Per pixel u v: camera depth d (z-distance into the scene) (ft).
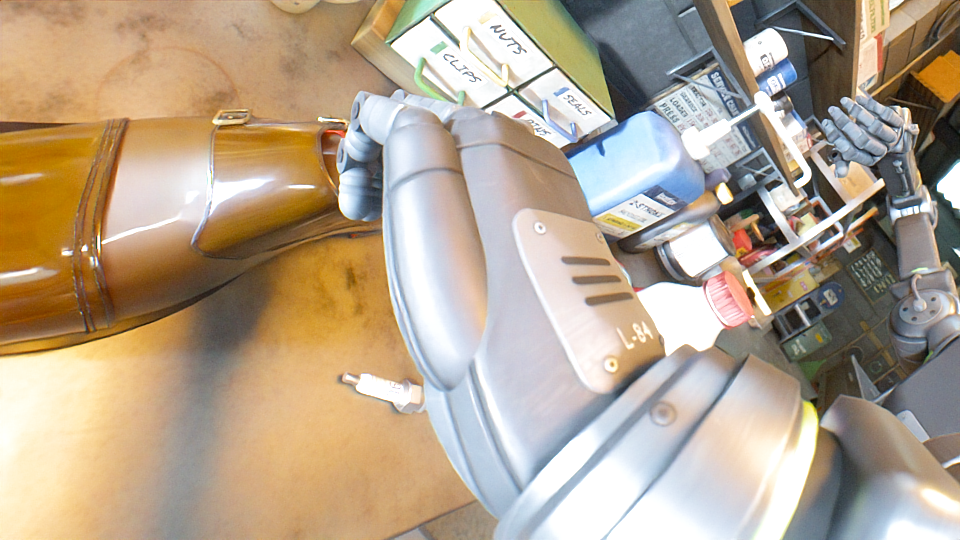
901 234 1.516
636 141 1.465
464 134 0.196
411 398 0.226
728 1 1.774
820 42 3.187
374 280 0.373
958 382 0.520
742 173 4.952
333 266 0.299
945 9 5.462
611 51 2.468
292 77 0.412
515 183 0.193
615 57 2.518
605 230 1.396
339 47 0.611
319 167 0.261
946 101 5.501
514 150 0.221
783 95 2.733
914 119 6.800
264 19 0.366
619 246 1.662
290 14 0.455
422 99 0.237
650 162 1.374
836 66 3.108
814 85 4.088
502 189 0.181
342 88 0.572
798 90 4.234
